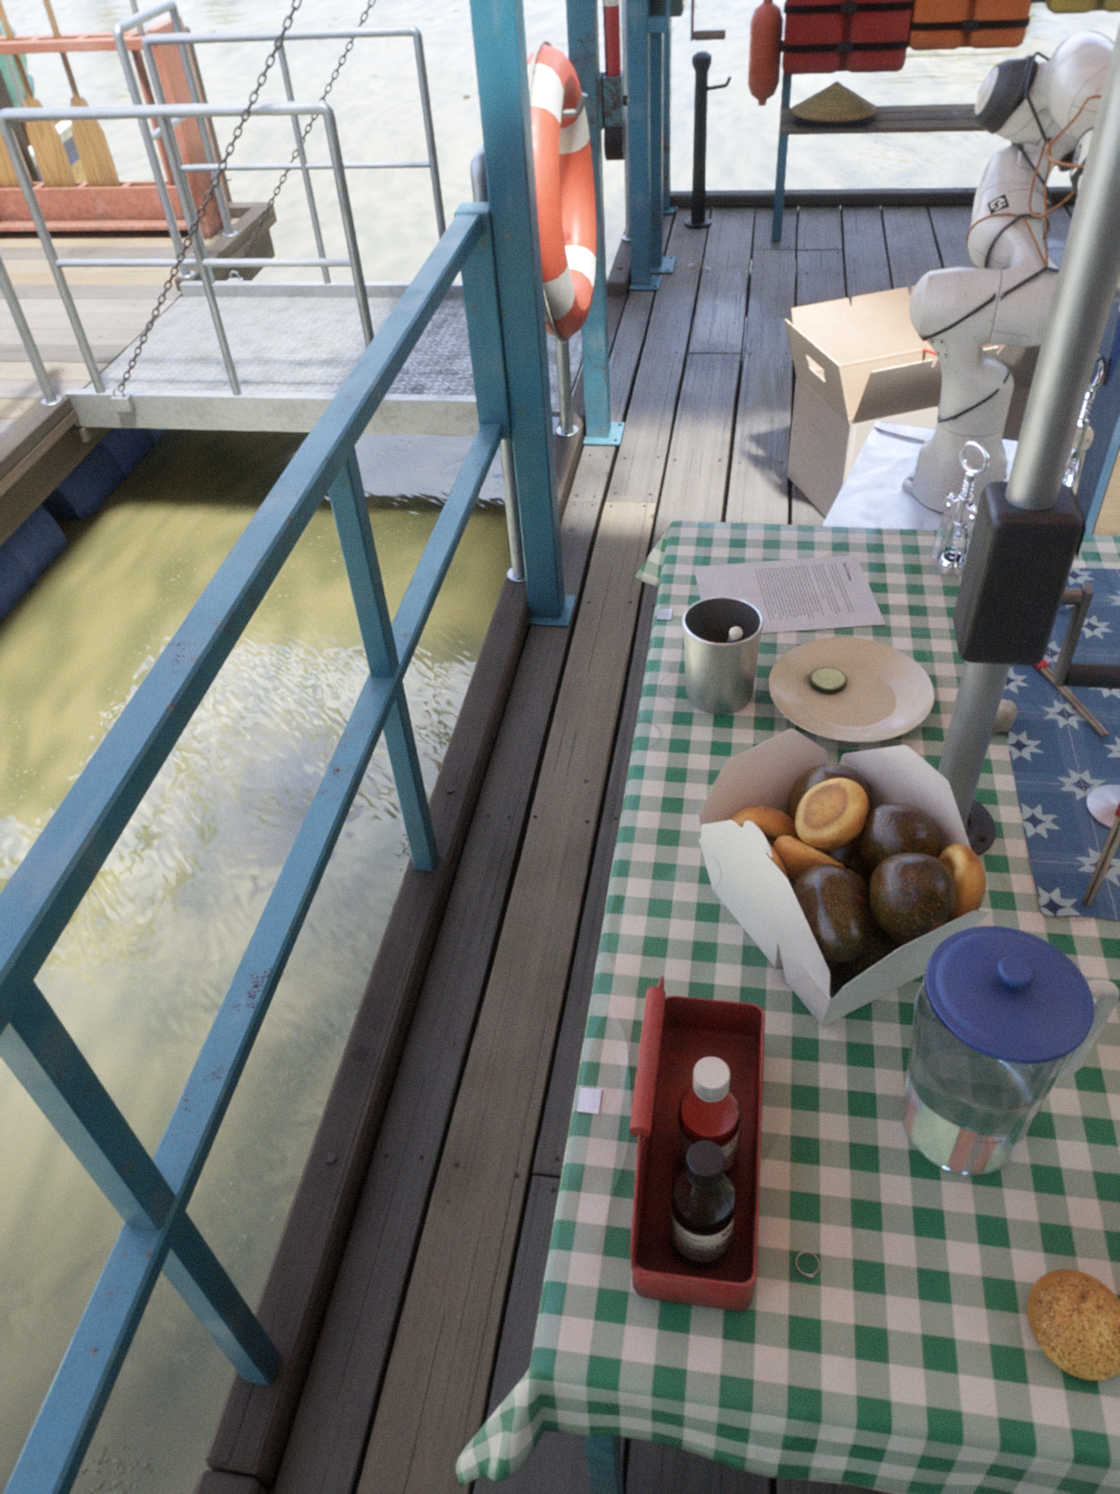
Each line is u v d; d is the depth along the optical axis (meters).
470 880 2.170
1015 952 0.849
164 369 4.025
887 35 4.213
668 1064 1.022
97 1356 1.062
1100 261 0.790
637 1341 0.855
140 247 5.022
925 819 1.012
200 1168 1.217
